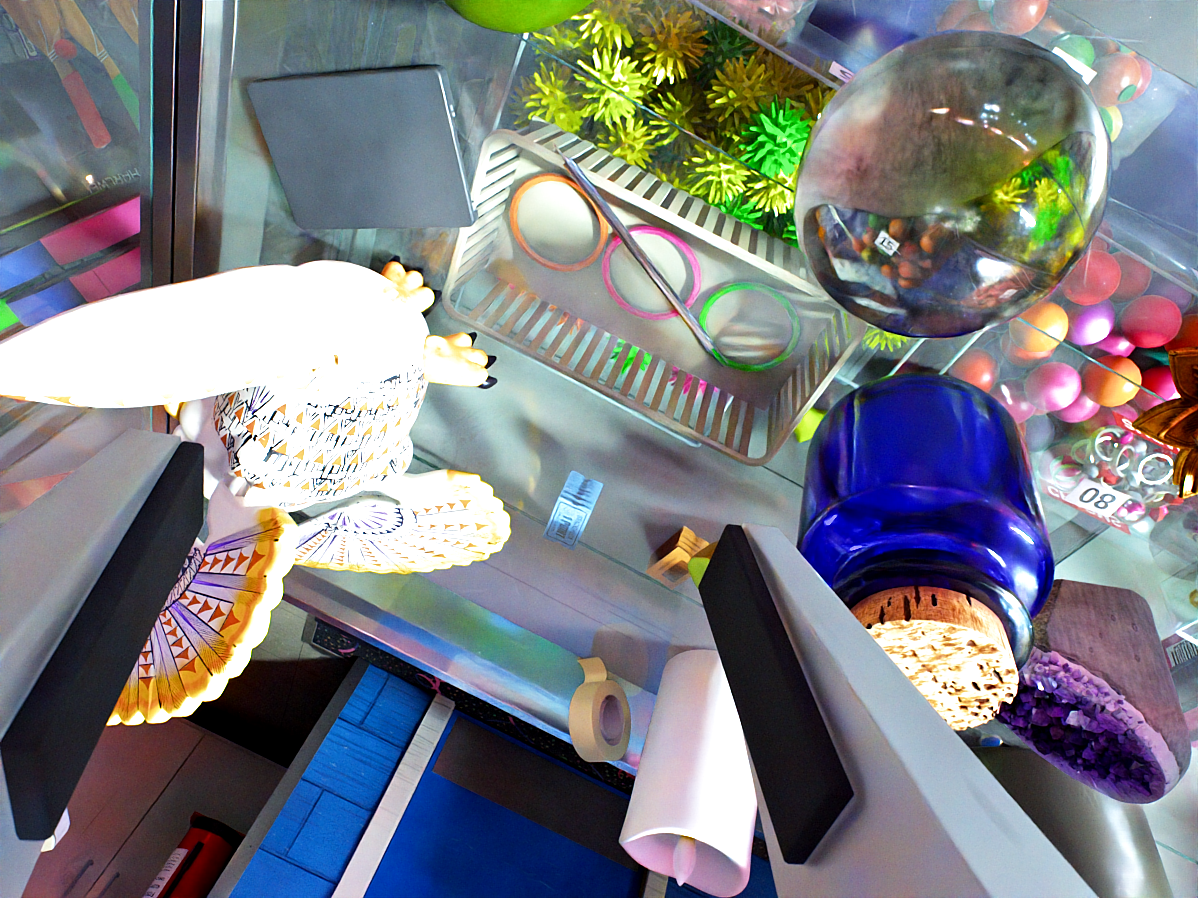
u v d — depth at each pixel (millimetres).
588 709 540
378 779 2322
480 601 664
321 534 513
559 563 725
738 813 446
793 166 552
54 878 2505
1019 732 433
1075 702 368
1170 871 800
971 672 273
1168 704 353
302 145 367
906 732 57
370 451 377
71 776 51
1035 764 487
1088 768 405
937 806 51
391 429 374
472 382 377
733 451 527
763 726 69
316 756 2296
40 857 2526
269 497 388
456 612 635
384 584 626
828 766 59
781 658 68
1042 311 586
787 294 506
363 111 348
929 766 54
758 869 2611
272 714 2983
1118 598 398
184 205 415
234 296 319
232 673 336
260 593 334
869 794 57
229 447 370
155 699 358
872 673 63
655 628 719
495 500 441
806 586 74
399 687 2533
